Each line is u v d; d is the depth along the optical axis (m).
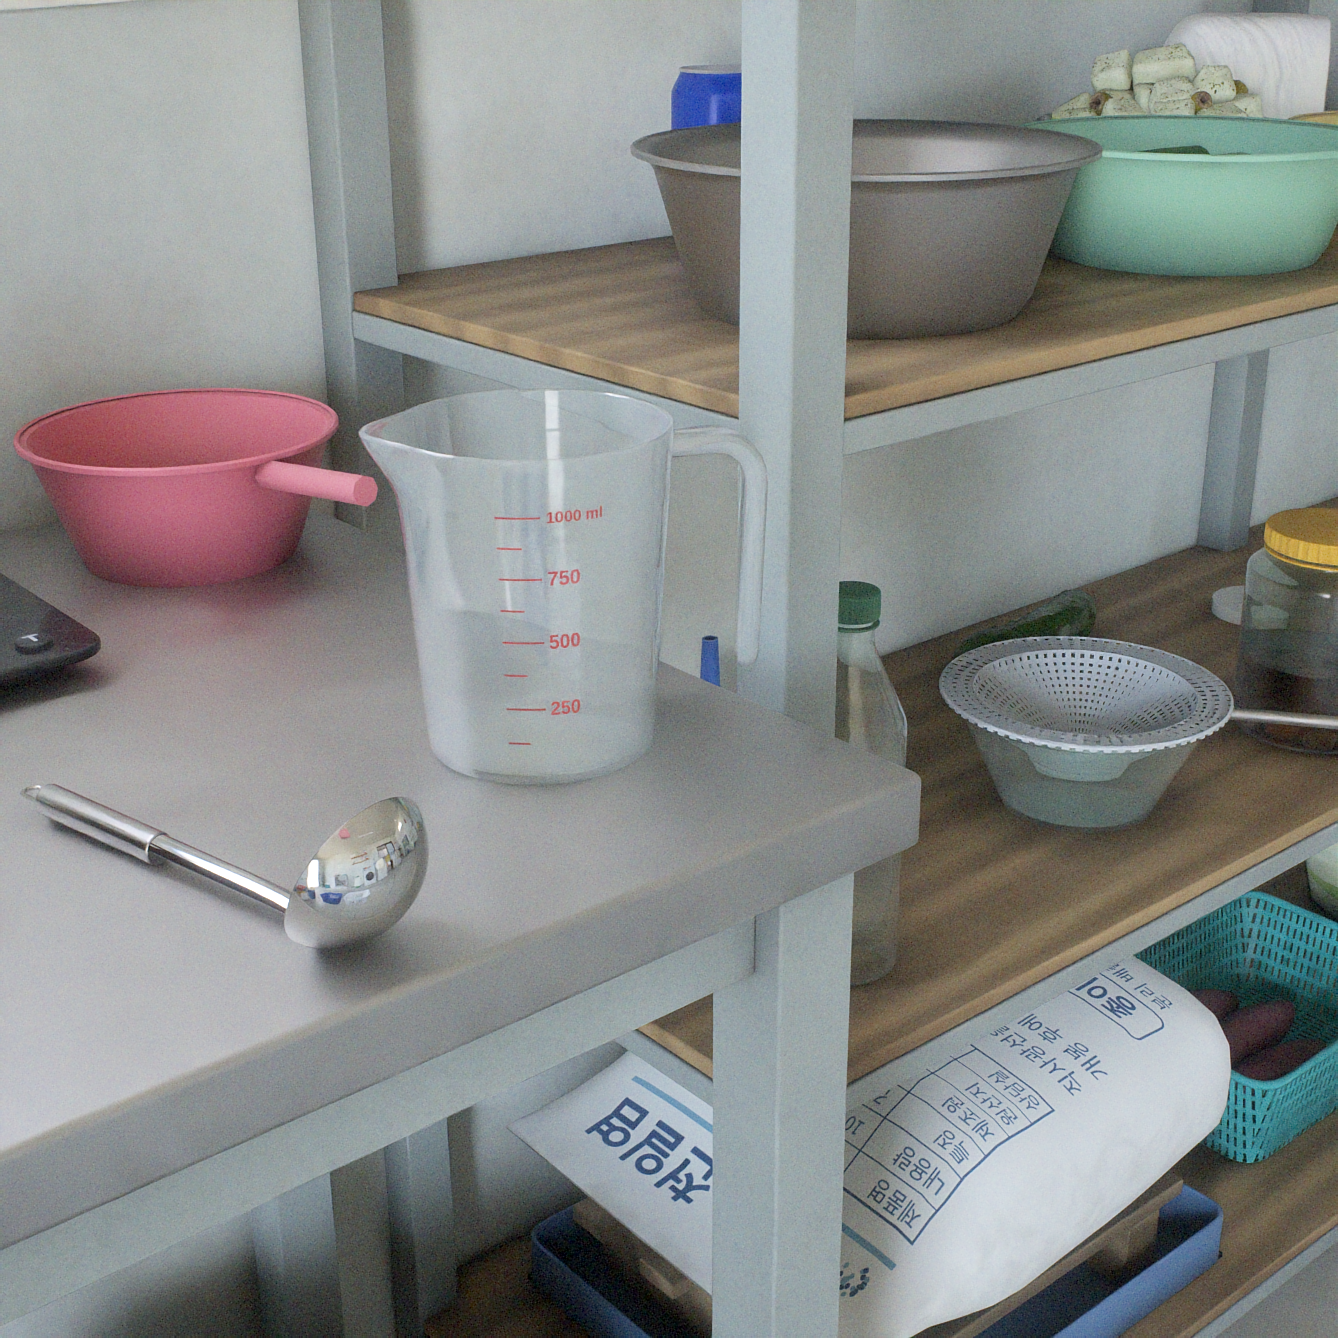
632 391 0.993
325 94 1.151
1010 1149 1.337
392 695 0.887
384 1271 1.515
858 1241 1.316
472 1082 0.729
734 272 1.057
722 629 1.560
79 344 1.131
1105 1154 1.380
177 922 0.689
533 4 1.270
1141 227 1.214
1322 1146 1.698
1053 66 1.630
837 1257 0.900
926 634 1.738
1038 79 1.622
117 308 1.140
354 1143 0.698
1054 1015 1.458
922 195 0.996
